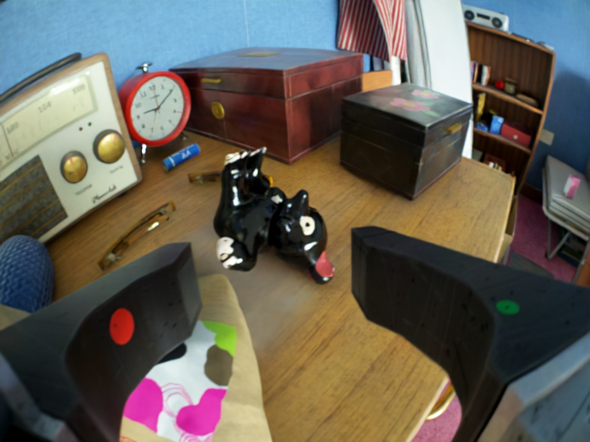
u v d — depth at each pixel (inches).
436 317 2.47
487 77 52.57
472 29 51.13
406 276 2.86
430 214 8.99
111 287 2.36
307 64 9.77
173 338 2.99
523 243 52.30
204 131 14.28
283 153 11.41
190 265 3.62
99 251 8.32
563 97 43.56
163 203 10.15
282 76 9.25
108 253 7.75
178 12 12.89
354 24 22.71
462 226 8.47
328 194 10.01
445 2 28.53
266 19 17.81
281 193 8.72
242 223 7.00
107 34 10.46
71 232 9.17
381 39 23.25
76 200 8.71
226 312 5.68
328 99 11.71
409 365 5.36
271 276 7.43
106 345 2.01
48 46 8.06
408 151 8.33
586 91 37.01
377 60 29.41
